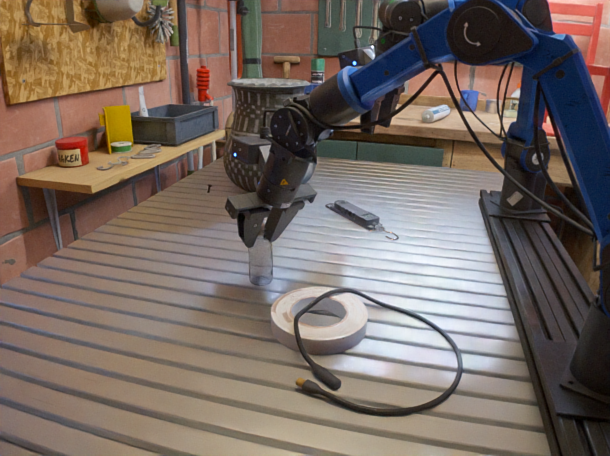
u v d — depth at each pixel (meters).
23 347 0.572
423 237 0.941
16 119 1.068
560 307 0.614
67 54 1.174
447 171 1.431
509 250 0.787
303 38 2.196
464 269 0.813
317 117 0.550
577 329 0.563
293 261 0.827
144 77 1.522
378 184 1.282
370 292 0.737
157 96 1.643
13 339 0.587
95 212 1.404
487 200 1.024
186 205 1.095
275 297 0.710
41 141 1.156
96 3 1.175
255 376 0.540
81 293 0.706
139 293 0.712
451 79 2.072
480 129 1.575
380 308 0.685
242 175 1.100
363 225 0.976
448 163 1.645
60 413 0.470
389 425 0.470
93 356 0.563
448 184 1.299
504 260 0.766
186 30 1.684
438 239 0.935
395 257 0.848
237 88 1.067
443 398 0.500
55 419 0.470
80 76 1.234
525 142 0.913
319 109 0.543
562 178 1.546
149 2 1.430
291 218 0.726
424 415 0.483
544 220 0.916
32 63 1.067
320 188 1.237
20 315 0.641
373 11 2.041
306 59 2.230
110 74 1.354
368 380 0.547
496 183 1.320
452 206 1.121
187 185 1.246
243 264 0.813
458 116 1.854
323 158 1.554
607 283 0.396
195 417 0.476
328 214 1.053
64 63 1.169
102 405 0.485
